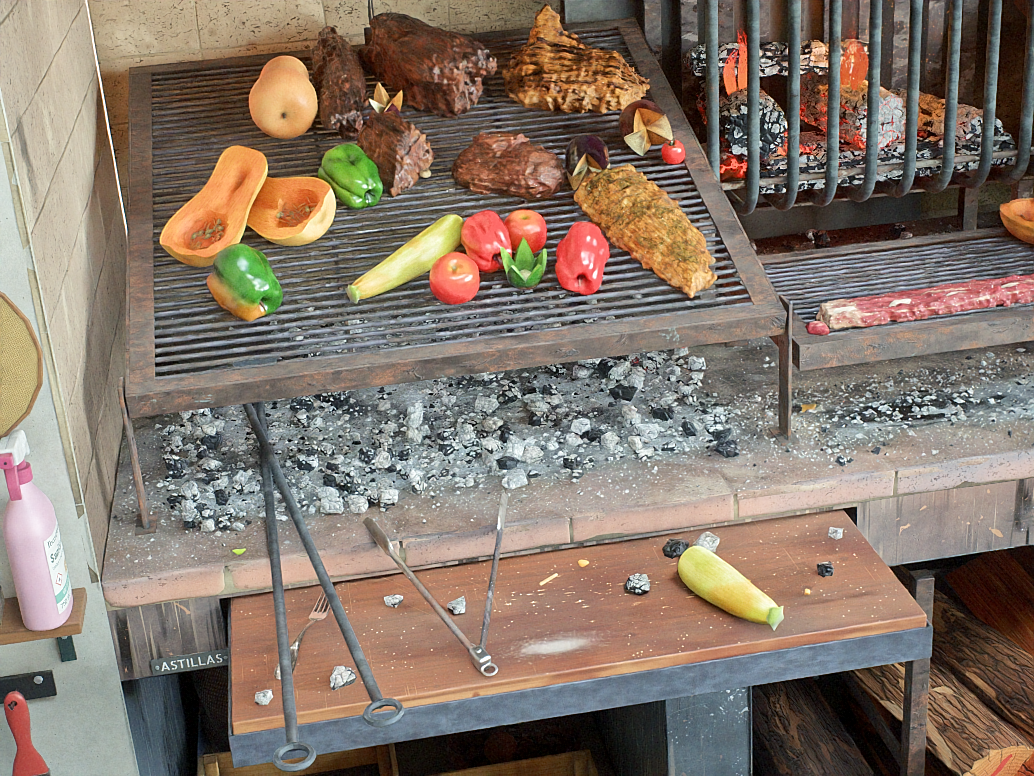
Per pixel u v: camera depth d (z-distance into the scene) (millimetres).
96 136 2661
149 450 2425
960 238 2629
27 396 1876
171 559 2102
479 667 1899
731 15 2945
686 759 2378
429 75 2565
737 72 2806
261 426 2417
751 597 1941
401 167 2451
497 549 2053
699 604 2016
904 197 3188
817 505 2199
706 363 2595
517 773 2685
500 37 2834
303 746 1673
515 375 2587
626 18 2884
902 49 3031
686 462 2268
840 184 2765
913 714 2473
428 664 1929
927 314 2310
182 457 2393
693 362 2555
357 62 2653
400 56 2597
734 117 2682
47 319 1915
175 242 2288
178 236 2305
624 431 2361
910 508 2230
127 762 2169
